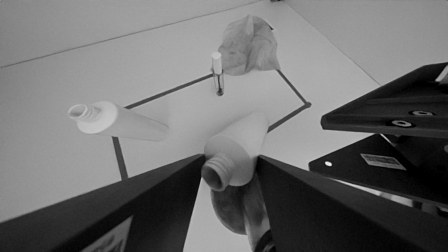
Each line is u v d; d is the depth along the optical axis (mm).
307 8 460
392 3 296
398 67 334
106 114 136
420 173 74
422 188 67
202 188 239
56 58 322
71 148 246
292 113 318
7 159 230
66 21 291
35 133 251
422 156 77
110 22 331
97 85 303
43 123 259
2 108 264
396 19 301
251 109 313
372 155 92
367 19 342
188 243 207
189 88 321
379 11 318
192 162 59
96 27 326
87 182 227
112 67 326
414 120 53
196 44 384
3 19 247
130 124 161
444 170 65
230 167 71
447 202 60
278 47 410
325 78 375
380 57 355
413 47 299
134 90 306
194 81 331
